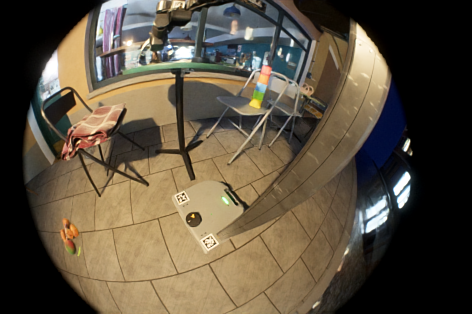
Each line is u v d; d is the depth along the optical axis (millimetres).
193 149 1040
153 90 924
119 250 359
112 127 382
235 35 2836
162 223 561
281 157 1155
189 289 315
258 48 3015
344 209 705
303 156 75
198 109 1353
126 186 665
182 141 821
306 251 473
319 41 822
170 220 585
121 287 186
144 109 1015
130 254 371
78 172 580
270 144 1213
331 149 53
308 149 70
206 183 629
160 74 816
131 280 254
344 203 764
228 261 462
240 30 2499
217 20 1865
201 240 415
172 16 110
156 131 1165
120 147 915
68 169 536
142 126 1136
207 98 1293
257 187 842
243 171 939
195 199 552
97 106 659
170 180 779
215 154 1034
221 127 1389
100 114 435
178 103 603
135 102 905
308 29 666
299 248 499
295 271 379
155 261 393
